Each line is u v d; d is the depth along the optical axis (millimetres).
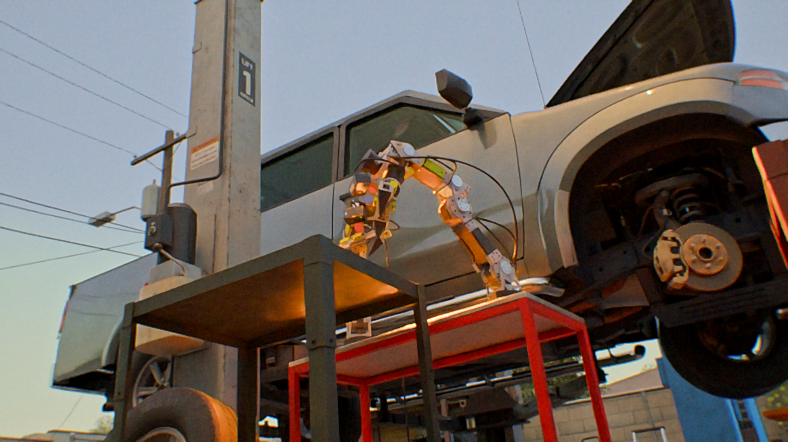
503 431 5205
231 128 3206
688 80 2785
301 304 1906
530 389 13504
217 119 3287
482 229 3104
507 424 4951
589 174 3118
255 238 3098
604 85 3572
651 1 3337
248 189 3169
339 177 3857
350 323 2230
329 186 3830
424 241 3264
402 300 1901
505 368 4540
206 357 2741
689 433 4464
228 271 1629
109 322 4492
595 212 3142
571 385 4087
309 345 1397
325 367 1363
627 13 3240
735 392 3633
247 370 2148
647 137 3022
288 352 2853
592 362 1890
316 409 1333
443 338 1976
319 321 1405
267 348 2903
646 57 3670
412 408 13059
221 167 3097
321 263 1467
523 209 3040
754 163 2821
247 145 3273
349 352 2000
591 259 3198
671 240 2685
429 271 3206
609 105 2970
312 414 1334
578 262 3057
